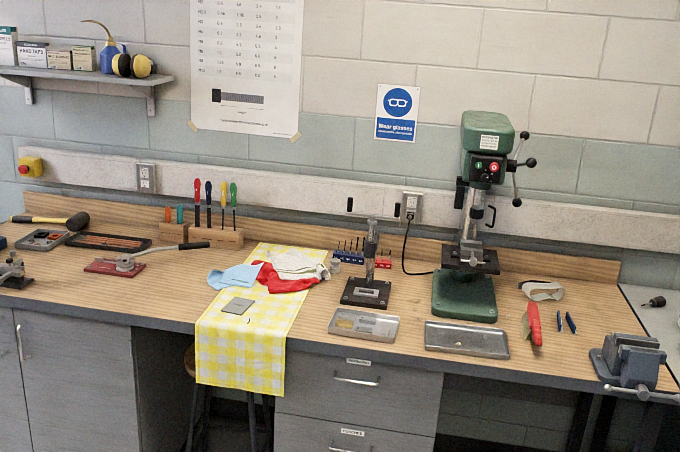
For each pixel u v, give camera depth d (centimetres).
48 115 240.2
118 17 222.3
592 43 198.3
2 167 251.7
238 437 262.5
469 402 251.0
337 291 202.3
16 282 190.7
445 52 207.1
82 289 192.1
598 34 197.1
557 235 216.4
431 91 212.2
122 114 234.7
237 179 230.1
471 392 245.1
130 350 187.5
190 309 184.5
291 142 226.9
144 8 219.6
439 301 193.9
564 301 205.7
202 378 182.2
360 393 179.1
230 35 217.4
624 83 200.7
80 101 235.9
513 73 205.6
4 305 186.8
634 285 221.7
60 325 189.7
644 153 206.9
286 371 180.9
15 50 222.6
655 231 210.0
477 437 255.9
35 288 190.7
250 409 205.6
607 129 206.4
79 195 249.8
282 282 203.5
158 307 184.4
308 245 237.1
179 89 227.5
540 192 217.4
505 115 197.2
